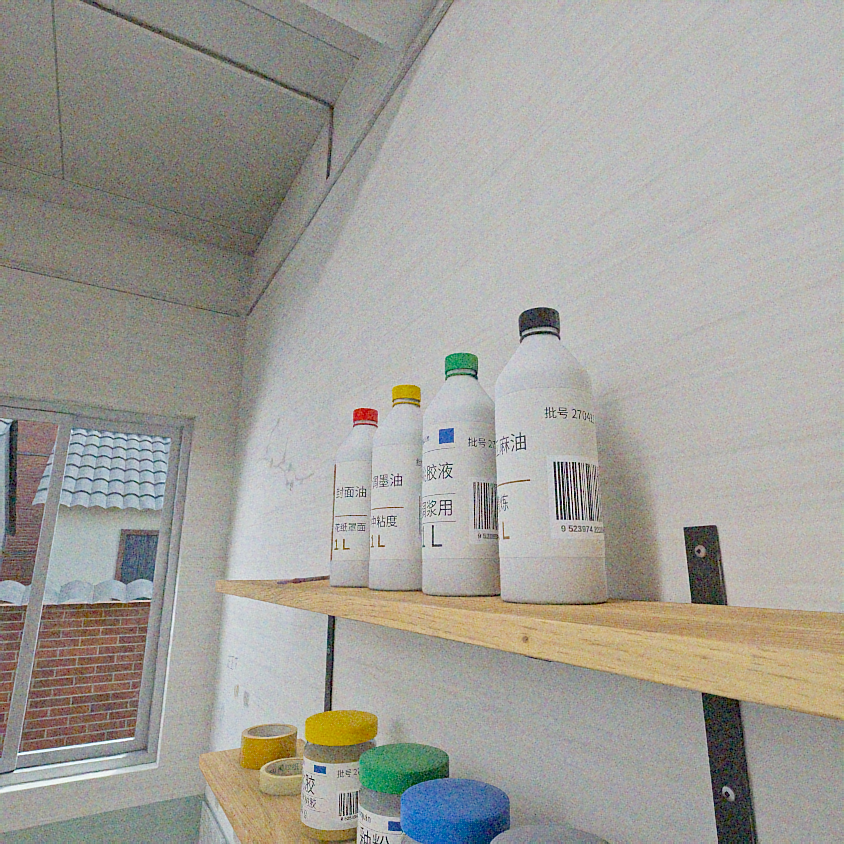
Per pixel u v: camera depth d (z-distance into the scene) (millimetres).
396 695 837
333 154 1488
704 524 450
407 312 974
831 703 190
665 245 519
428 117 1003
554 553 427
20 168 1790
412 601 461
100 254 2004
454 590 529
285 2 1261
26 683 1697
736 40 482
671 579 469
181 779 1791
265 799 834
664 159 533
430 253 927
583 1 668
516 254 719
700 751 429
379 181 1171
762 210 442
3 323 1810
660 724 461
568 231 638
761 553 409
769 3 460
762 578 406
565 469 444
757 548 412
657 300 518
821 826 356
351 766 726
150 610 1933
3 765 1631
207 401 2085
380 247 1120
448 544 542
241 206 1978
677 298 500
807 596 380
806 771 367
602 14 635
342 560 757
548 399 458
